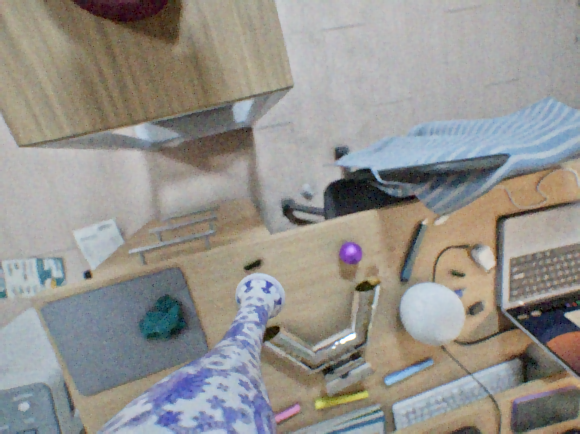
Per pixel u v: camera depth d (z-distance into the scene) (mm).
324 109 1246
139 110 433
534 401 613
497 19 1332
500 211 644
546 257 675
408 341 660
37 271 1130
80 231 1137
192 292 533
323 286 587
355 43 1220
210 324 552
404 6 1233
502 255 652
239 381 121
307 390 628
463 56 1332
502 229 640
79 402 528
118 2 366
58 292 485
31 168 1065
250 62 452
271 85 465
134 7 379
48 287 1151
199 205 1214
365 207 869
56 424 761
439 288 577
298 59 1184
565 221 665
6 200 1069
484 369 727
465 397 706
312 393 632
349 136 1292
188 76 438
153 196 1169
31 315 1063
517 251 654
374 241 592
